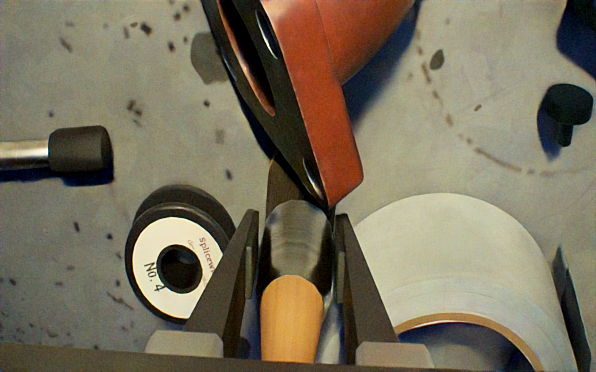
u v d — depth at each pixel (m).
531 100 0.285
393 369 0.140
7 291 0.343
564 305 0.313
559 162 0.295
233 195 0.312
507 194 0.302
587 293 0.319
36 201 0.321
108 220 0.322
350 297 0.197
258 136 0.300
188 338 0.157
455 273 0.265
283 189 0.261
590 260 0.312
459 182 0.302
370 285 0.198
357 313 0.181
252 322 0.339
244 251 0.224
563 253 0.312
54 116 0.303
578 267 0.314
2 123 0.307
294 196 0.256
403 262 0.276
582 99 0.269
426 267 0.270
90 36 0.288
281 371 0.138
